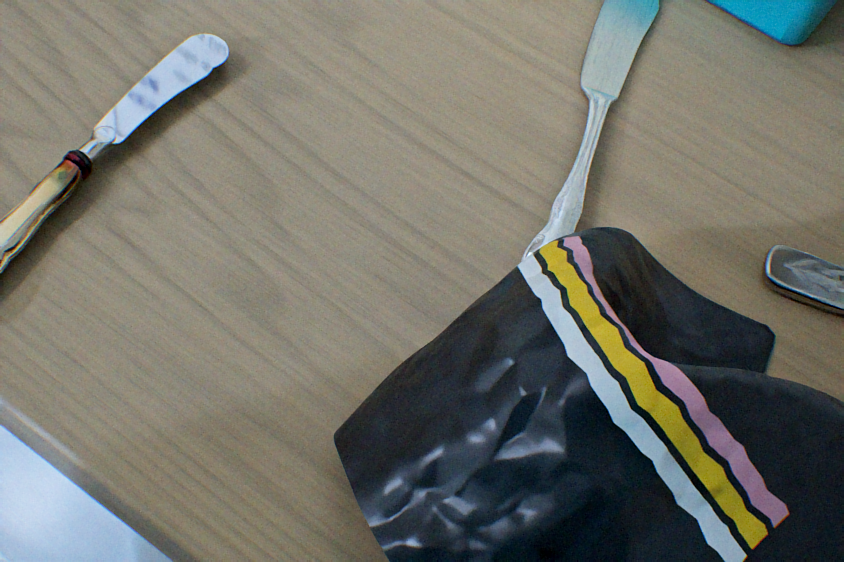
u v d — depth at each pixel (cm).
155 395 35.9
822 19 48.9
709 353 38.6
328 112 43.3
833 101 46.8
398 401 33.9
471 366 33.1
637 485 31.2
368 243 40.2
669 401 30.5
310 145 42.3
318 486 34.9
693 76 46.7
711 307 40.0
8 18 44.2
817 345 39.9
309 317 38.2
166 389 36.1
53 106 42.0
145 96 42.0
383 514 32.1
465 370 33.1
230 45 44.7
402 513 32.0
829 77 47.6
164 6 45.5
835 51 48.6
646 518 31.6
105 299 37.7
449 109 44.1
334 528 34.2
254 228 40.0
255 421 35.8
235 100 43.1
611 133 44.4
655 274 39.2
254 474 34.8
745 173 44.0
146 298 37.9
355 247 40.0
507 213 41.6
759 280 41.2
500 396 32.0
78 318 37.2
